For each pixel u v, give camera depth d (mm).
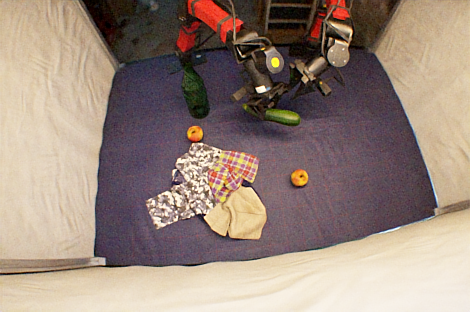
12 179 384
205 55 986
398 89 899
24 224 401
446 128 644
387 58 927
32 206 441
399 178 767
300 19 1845
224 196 735
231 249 702
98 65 828
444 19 510
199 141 838
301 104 889
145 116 886
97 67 819
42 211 476
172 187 751
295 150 817
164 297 258
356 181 769
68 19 581
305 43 901
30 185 445
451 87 580
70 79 636
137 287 337
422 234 405
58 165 568
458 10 432
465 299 82
